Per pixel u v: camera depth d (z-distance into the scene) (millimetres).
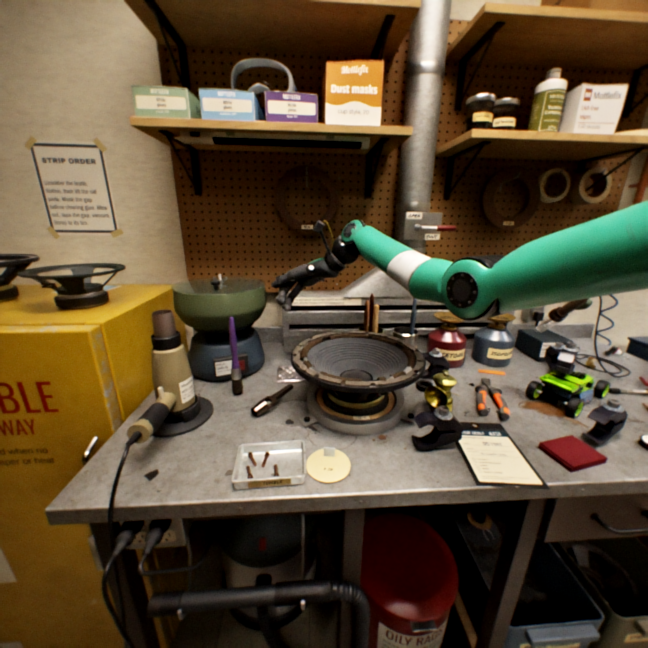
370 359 787
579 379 756
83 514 483
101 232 1016
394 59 902
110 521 478
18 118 906
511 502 722
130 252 1044
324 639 1018
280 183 924
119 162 960
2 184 956
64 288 775
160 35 808
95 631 903
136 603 623
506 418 698
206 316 774
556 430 675
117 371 712
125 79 896
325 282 1093
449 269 505
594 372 942
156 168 972
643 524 629
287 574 944
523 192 1046
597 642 855
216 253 1036
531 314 1172
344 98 756
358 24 752
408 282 601
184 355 659
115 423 708
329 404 714
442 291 523
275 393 752
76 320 671
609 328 1171
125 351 744
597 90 802
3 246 1011
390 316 1030
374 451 606
